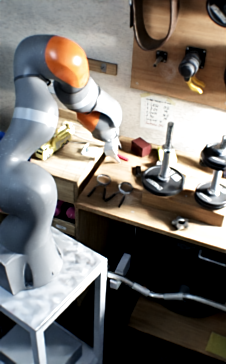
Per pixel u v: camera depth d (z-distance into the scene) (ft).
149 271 7.260
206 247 5.787
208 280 7.138
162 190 5.862
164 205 6.080
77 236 7.163
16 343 6.848
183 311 7.552
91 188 6.416
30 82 4.842
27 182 4.652
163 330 7.559
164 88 6.715
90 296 8.486
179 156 7.019
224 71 5.969
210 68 6.283
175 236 5.871
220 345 7.385
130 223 6.030
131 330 7.656
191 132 7.055
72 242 5.954
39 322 5.082
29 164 4.799
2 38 7.306
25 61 4.856
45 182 4.753
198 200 5.803
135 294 8.107
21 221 4.940
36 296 5.329
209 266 6.849
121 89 7.060
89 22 6.602
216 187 5.750
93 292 8.553
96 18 6.527
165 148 5.673
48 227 5.114
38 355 5.333
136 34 5.981
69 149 6.944
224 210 5.875
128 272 6.770
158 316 7.750
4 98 8.025
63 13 6.667
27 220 4.856
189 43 6.185
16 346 6.812
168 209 6.096
